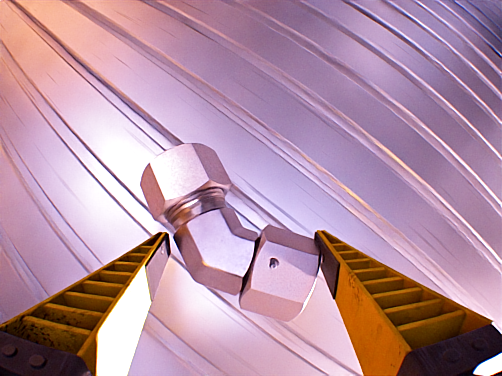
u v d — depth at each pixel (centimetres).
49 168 17.0
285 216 17.1
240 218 16.9
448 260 16.7
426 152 19.2
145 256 11.6
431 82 21.6
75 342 6.3
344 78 20.7
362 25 23.1
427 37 23.8
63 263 15.2
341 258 11.3
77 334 6.3
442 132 20.0
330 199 17.6
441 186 18.4
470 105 21.3
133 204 17.9
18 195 16.2
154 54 21.3
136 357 13.8
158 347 14.2
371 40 22.5
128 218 16.4
